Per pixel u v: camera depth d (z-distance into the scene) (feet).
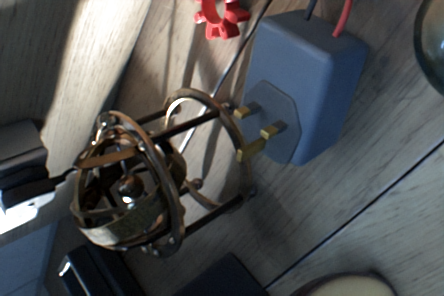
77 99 1.282
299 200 1.084
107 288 1.644
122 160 0.859
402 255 0.961
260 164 1.129
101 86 1.337
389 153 0.925
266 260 1.205
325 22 0.909
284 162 0.857
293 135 0.830
